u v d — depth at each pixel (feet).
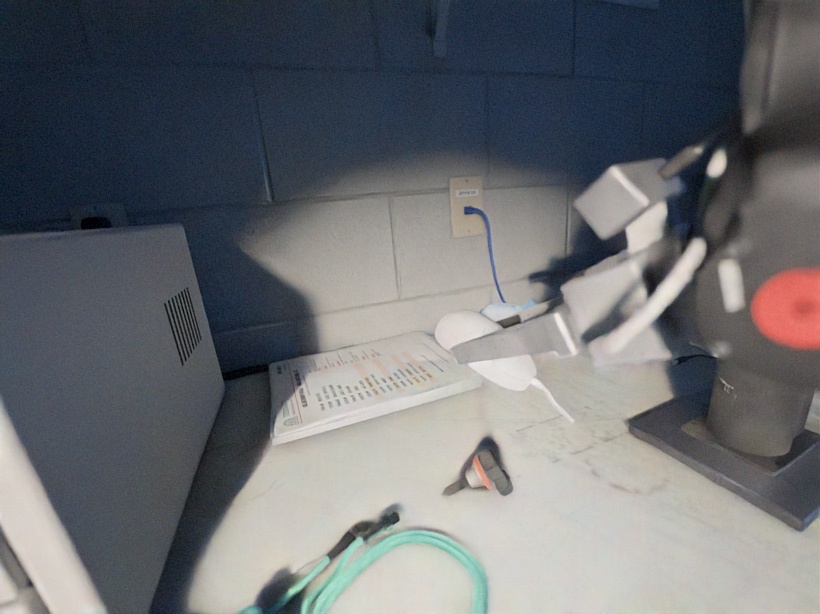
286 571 0.839
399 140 2.019
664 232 0.588
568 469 1.084
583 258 2.686
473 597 0.741
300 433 1.337
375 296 2.202
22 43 1.397
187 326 1.325
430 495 1.034
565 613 0.704
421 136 2.055
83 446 0.639
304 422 1.358
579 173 2.485
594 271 0.647
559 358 1.822
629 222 0.557
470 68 2.051
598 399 1.435
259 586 0.807
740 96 2.840
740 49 2.719
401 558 0.851
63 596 0.566
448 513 0.967
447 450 1.218
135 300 0.949
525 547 0.852
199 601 0.780
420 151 2.074
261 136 1.784
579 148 2.435
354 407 1.434
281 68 1.739
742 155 0.362
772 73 0.401
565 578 0.771
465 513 0.963
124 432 0.783
